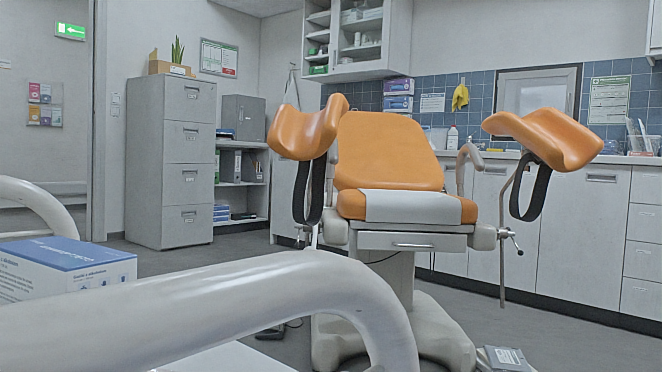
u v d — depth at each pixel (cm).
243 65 468.3
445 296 266.4
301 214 129.3
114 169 374.8
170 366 29.6
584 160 126.1
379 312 19.4
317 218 134.9
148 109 353.0
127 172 378.4
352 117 249.0
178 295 12.1
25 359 9.2
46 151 510.7
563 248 238.9
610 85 272.1
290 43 452.5
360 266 18.7
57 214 50.8
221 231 424.2
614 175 222.9
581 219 233.0
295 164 369.4
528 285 250.9
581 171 232.6
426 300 217.5
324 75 382.5
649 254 214.4
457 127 336.9
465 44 332.4
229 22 450.9
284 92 459.5
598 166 227.5
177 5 406.7
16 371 9.0
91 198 366.5
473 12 328.0
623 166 220.5
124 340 10.7
